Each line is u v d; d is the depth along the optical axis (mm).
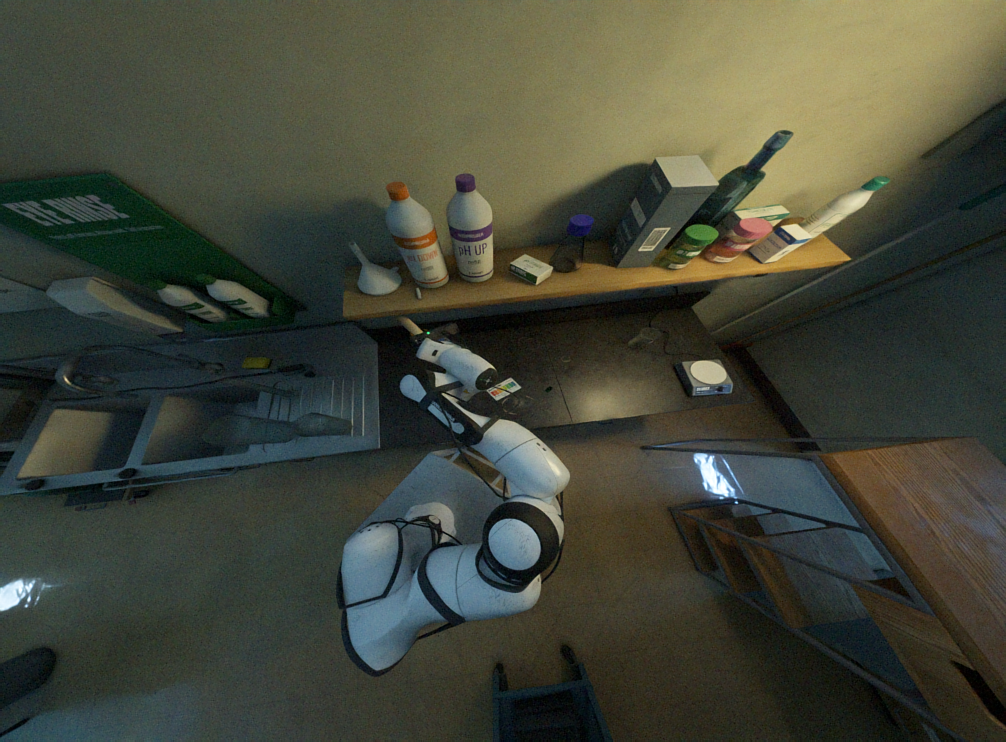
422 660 1258
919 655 623
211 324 660
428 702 1197
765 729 1128
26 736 1192
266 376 960
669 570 1377
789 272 887
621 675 1214
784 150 460
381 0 257
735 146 442
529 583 293
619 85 344
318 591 1387
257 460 830
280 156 376
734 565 1178
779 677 1194
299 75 300
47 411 928
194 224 461
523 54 306
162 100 307
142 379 972
